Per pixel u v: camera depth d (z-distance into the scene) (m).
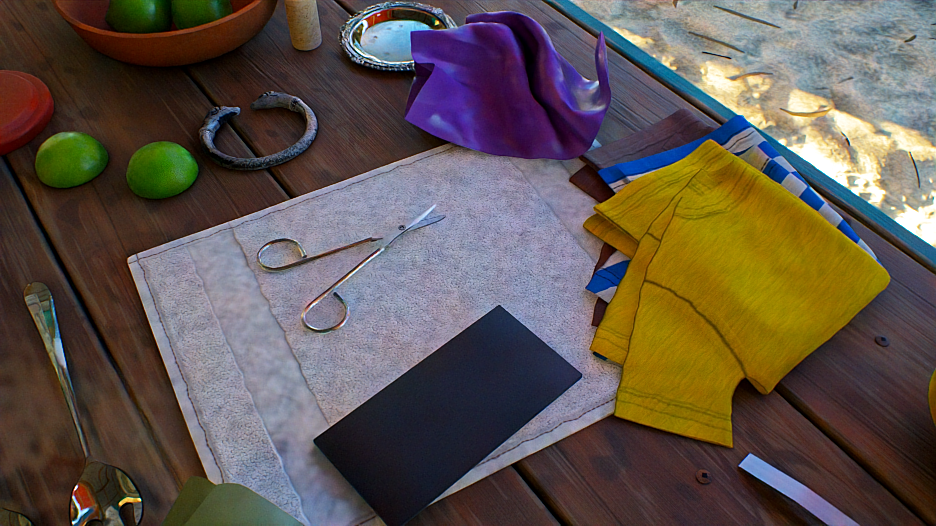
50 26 0.669
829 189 0.543
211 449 0.417
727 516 0.396
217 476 0.407
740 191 0.502
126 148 0.572
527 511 0.398
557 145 0.547
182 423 0.430
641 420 0.427
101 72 0.629
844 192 0.542
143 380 0.448
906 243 0.512
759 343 0.440
